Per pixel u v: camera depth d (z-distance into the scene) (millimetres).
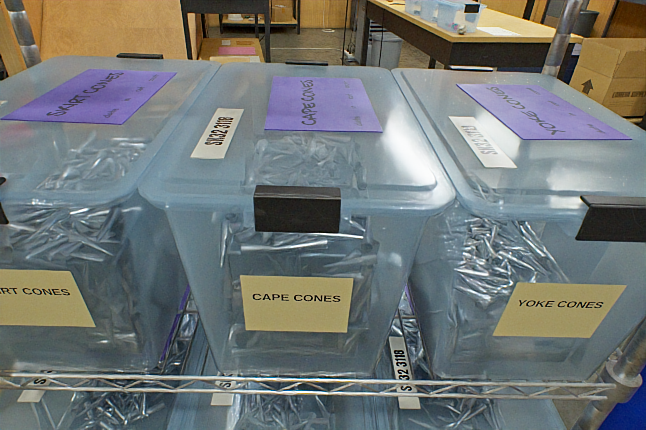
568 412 1349
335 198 332
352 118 480
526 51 1953
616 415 870
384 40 4038
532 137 454
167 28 4354
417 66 4972
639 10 5400
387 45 4064
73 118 448
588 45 3273
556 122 495
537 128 477
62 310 437
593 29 6115
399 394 532
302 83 586
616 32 5747
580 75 3393
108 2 4320
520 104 546
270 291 420
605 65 3148
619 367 532
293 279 409
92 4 4290
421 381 519
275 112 487
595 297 426
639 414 829
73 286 414
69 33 4183
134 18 4325
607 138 460
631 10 5509
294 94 545
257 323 451
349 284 414
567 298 427
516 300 429
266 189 339
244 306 433
